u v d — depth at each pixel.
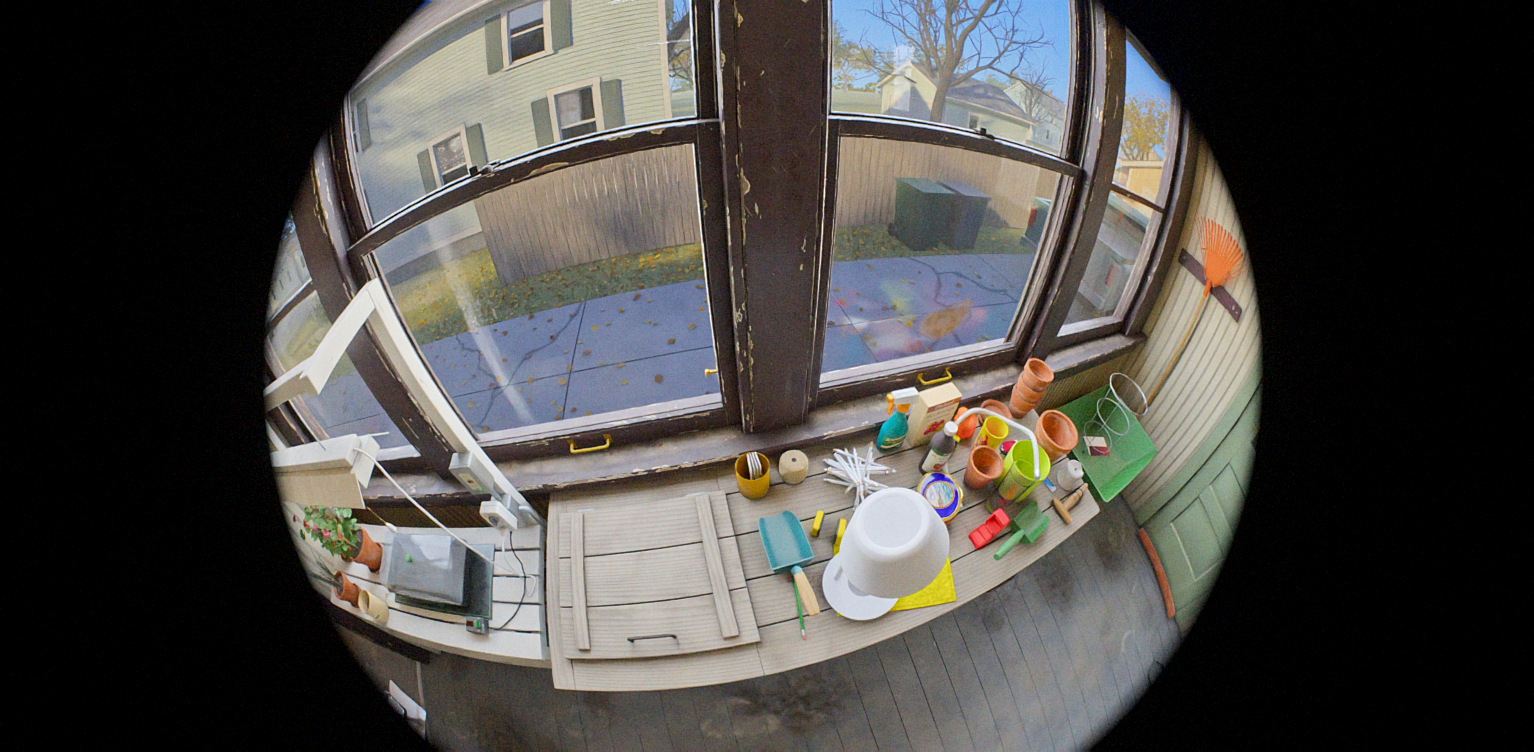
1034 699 0.896
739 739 0.994
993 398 1.183
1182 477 1.075
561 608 0.693
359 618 0.596
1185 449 1.082
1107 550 1.371
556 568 0.786
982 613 1.323
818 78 0.478
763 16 0.388
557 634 0.655
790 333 0.831
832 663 1.253
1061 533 0.786
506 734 0.790
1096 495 1.131
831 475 1.005
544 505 1.065
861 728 1.004
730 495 0.967
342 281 0.402
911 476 0.988
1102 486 1.297
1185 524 0.987
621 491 0.968
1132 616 0.992
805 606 0.674
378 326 0.416
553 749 0.812
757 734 1.014
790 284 0.746
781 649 0.672
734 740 0.990
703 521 0.880
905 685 1.132
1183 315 1.063
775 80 0.471
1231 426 0.700
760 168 0.573
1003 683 1.023
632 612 0.709
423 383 0.539
